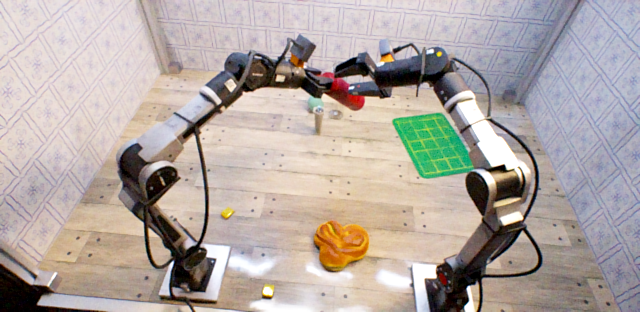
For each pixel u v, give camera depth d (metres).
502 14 1.236
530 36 1.287
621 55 0.983
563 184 1.176
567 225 1.085
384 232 1.040
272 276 0.939
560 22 1.202
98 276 0.919
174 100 1.381
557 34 1.233
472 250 0.713
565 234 1.064
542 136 1.314
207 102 0.630
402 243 1.020
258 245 0.995
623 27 0.984
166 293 0.881
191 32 1.381
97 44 1.081
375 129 1.324
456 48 1.345
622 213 0.936
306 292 0.915
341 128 1.319
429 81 0.708
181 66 1.504
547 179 1.202
